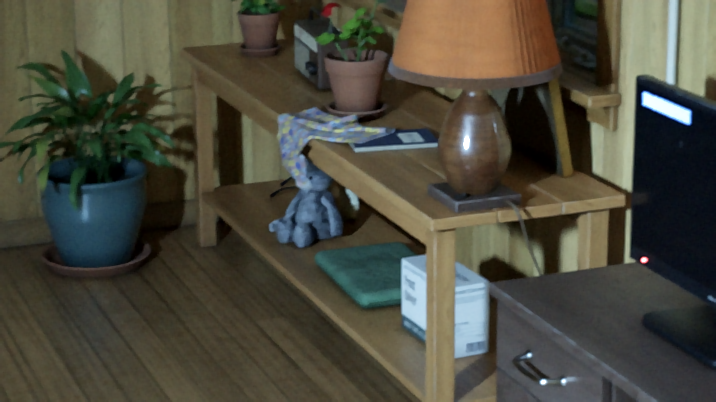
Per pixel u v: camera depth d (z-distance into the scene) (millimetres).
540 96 3671
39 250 5044
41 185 4642
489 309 4097
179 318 4517
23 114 4992
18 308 4594
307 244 4530
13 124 4736
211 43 5138
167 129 5160
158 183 5194
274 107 4282
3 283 4779
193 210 5244
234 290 4712
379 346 3883
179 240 5119
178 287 4737
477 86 3306
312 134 4022
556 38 4082
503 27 3310
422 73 3345
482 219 3457
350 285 4160
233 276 4819
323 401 4004
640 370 2848
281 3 5184
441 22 3324
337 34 4431
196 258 4965
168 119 5153
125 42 5045
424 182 3661
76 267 4860
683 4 3376
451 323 3530
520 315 3145
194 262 4932
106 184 4738
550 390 3095
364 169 3758
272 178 5322
